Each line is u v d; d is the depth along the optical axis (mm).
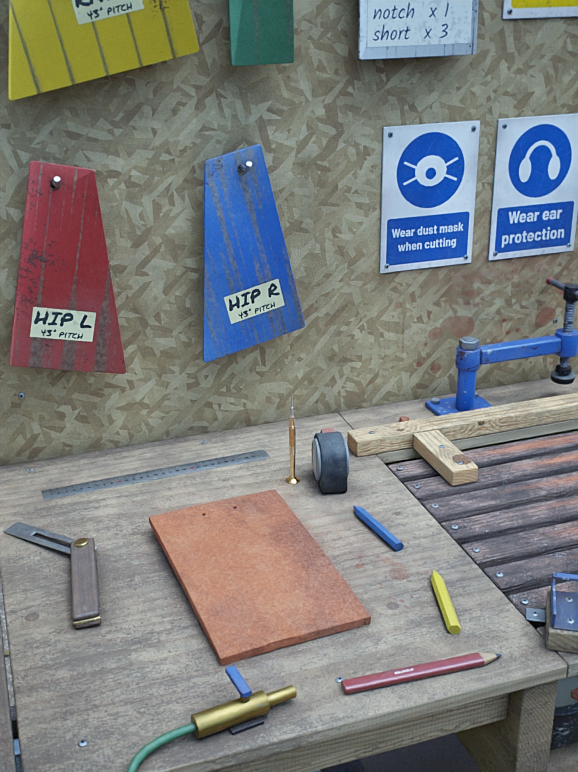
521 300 1518
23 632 1002
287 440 1397
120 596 1057
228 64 1234
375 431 1364
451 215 1417
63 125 1198
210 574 1057
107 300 1258
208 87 1237
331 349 1441
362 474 1301
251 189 1267
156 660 959
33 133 1190
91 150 1220
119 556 1129
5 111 1170
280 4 1186
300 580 1049
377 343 1462
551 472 1307
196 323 1355
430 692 911
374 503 1231
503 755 1019
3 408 1311
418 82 1326
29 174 1171
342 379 1467
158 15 1146
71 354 1269
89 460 1350
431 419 1397
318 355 1437
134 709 896
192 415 1407
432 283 1454
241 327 1333
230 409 1424
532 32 1353
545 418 1428
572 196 1472
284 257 1317
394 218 1389
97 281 1245
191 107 1240
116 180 1244
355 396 1486
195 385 1391
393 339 1469
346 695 909
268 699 882
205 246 1275
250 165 1220
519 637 983
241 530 1132
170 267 1312
